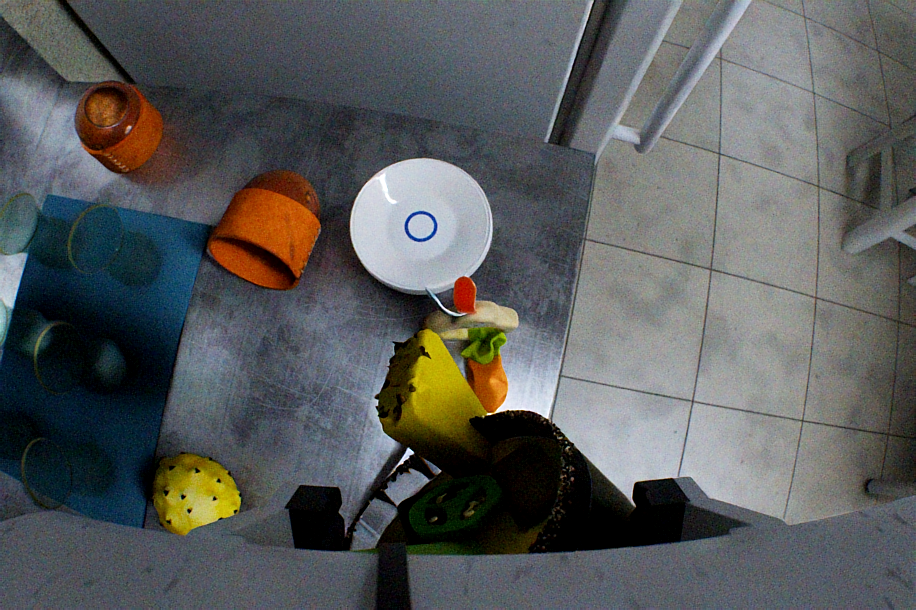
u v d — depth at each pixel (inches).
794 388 52.11
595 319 53.28
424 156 20.38
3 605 2.34
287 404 18.69
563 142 24.98
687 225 55.16
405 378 6.64
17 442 17.96
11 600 2.41
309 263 19.60
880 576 2.60
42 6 17.98
